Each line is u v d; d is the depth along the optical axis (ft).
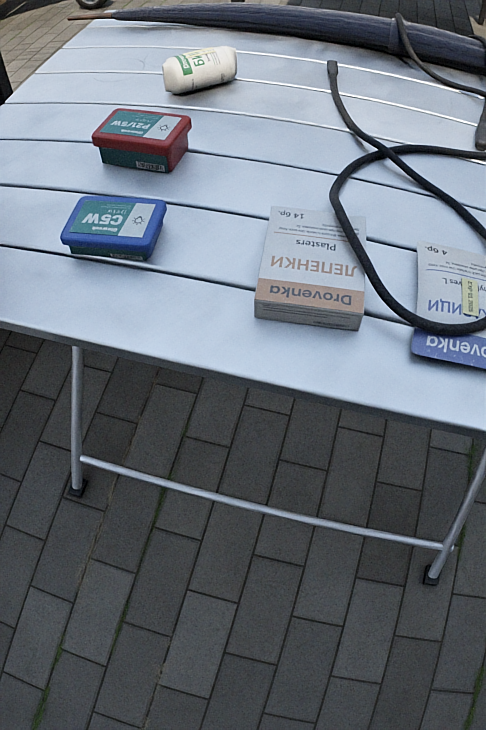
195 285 1.297
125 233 1.287
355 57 1.907
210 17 1.985
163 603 3.003
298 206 1.431
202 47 1.960
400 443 3.498
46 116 1.731
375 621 2.910
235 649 2.854
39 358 3.890
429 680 2.685
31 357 3.897
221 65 1.664
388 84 1.793
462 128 1.652
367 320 1.237
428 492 3.316
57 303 1.282
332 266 1.227
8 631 2.871
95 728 2.570
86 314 1.262
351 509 3.283
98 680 2.739
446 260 1.276
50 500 3.336
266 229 1.387
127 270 1.327
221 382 3.761
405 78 1.834
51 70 1.935
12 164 1.590
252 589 3.044
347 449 3.490
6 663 2.757
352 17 1.846
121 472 3.180
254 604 2.996
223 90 1.758
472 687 2.628
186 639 2.888
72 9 7.580
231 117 1.662
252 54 1.913
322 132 1.612
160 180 1.500
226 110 1.688
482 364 1.138
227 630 2.916
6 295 1.302
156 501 3.337
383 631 2.874
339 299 1.179
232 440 3.542
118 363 3.854
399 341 1.206
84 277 1.321
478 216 1.419
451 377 1.156
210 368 1.184
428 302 1.211
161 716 2.630
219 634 2.903
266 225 1.395
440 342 1.162
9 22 7.601
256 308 1.207
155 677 2.761
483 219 1.413
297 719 2.612
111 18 2.113
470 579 3.000
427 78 1.836
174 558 3.149
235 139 1.595
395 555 3.117
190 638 2.891
